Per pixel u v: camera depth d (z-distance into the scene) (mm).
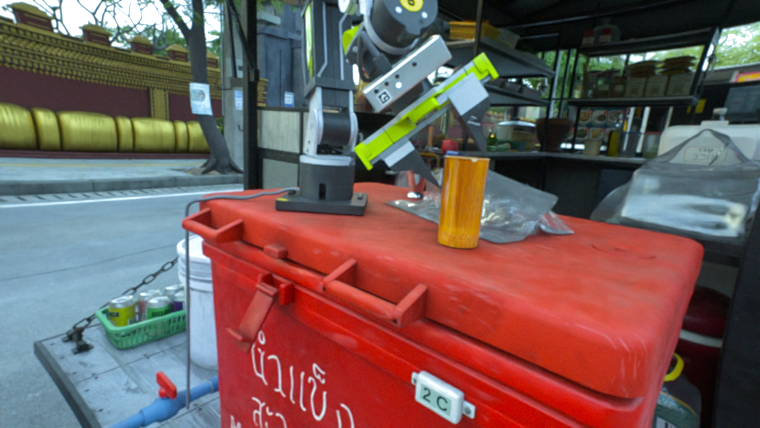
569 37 3192
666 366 501
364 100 1941
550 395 342
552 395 341
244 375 724
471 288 381
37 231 3538
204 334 1121
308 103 678
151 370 1130
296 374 613
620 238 610
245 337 543
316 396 585
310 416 602
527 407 356
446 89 471
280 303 562
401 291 435
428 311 414
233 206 666
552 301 350
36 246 3168
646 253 526
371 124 1600
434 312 409
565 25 3203
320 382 574
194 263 1080
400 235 532
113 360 1171
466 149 1997
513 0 3029
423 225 602
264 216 609
